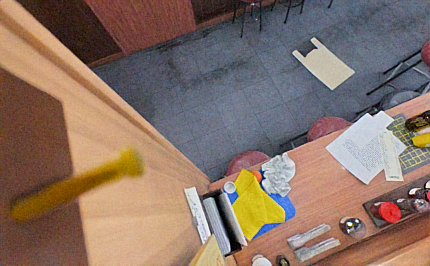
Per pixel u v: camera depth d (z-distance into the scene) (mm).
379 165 902
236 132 1846
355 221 778
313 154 935
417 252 601
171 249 225
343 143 942
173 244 237
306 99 1908
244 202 868
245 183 898
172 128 1894
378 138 937
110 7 1680
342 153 928
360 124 965
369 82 1926
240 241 544
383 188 873
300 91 1938
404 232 747
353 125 966
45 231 72
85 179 62
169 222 254
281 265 802
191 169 662
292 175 899
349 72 1961
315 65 2013
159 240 204
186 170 552
